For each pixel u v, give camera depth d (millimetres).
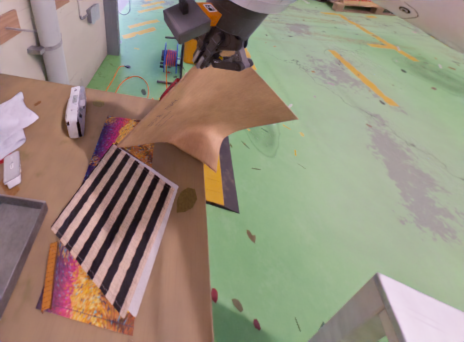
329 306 729
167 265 324
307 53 2182
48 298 286
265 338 671
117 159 463
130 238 346
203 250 339
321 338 393
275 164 1162
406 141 1293
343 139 1302
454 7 92
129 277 308
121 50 2204
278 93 1656
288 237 890
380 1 124
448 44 107
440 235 899
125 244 340
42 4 944
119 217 371
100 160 461
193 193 410
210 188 1028
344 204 997
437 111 1507
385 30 2683
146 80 1782
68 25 1362
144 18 2965
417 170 1139
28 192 410
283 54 2161
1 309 278
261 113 466
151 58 2076
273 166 1152
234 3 226
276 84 1750
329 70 1926
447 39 103
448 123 1415
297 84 1752
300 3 3598
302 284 773
